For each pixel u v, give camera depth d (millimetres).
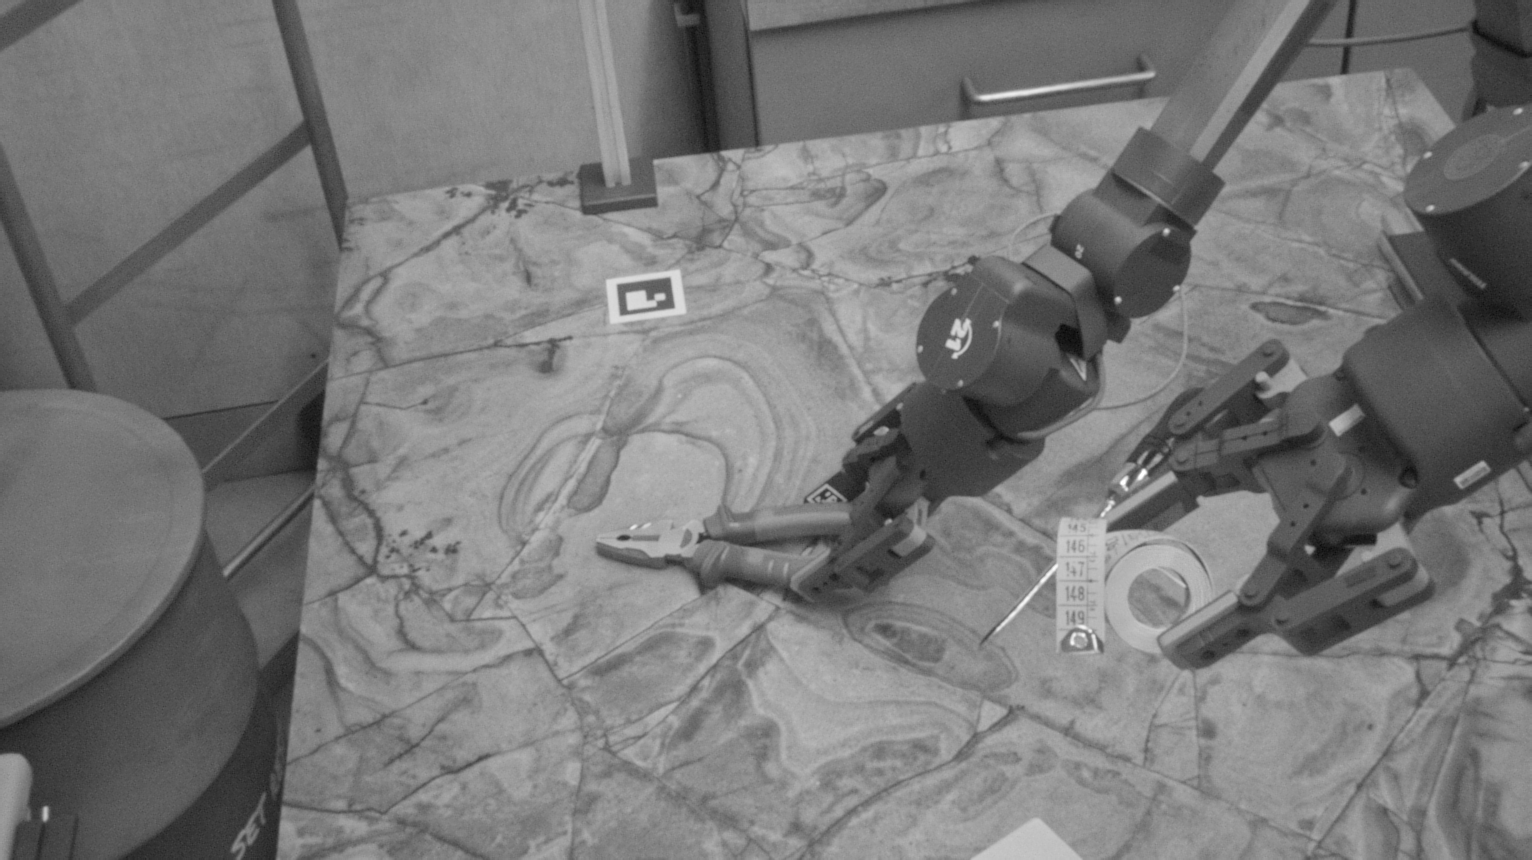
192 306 2321
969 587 1144
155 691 1399
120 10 2057
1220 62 996
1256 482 781
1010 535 1175
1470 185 673
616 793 1044
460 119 2208
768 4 1556
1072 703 1068
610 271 1425
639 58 2191
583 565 1184
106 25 2066
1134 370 1288
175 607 1405
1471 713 1039
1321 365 1277
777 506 1212
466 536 1213
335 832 1038
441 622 1156
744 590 1157
